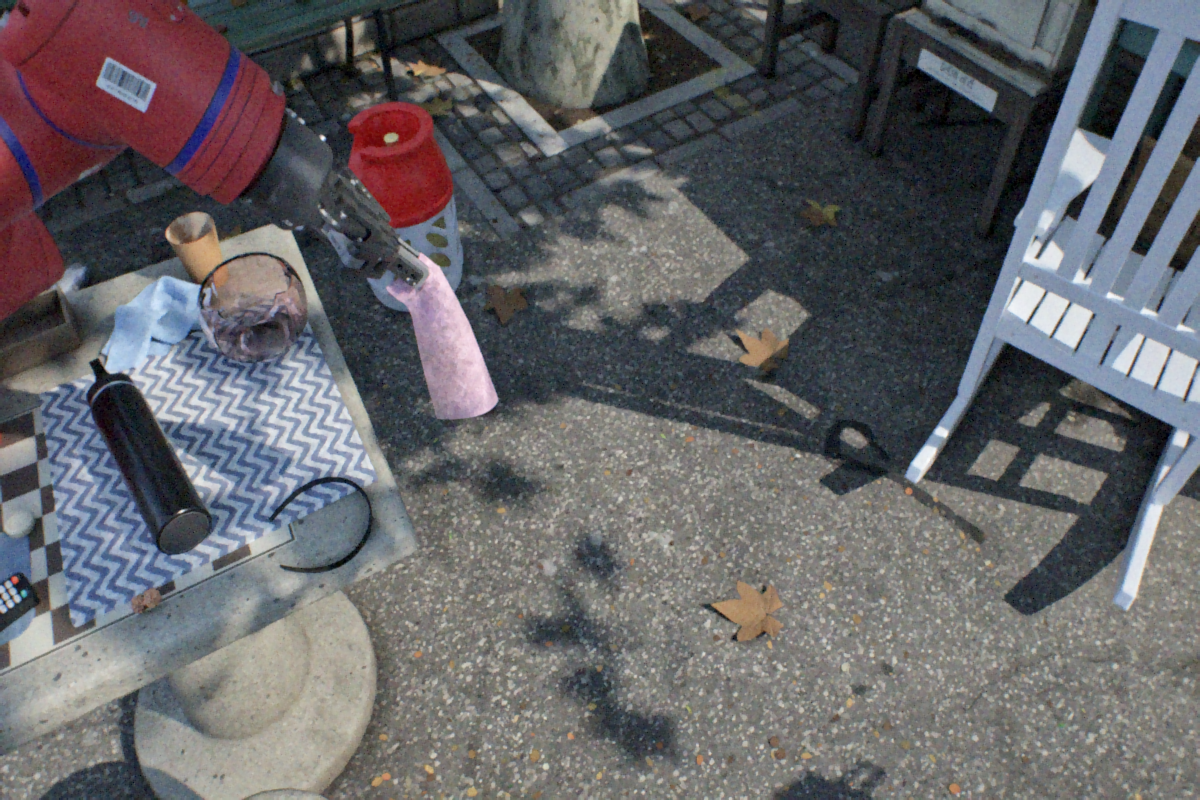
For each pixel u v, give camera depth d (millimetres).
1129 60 2924
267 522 1130
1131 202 1564
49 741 1723
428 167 2269
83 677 1002
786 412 2247
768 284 2563
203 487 1167
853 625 1863
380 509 1146
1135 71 2878
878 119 2886
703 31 3557
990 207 2620
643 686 1783
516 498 2087
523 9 3106
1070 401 2258
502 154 3013
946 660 1809
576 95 3176
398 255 749
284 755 1626
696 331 2441
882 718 1733
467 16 3614
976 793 1638
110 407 1141
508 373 2348
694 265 2621
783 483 2104
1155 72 1404
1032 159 2955
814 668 1802
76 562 1094
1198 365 2334
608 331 2445
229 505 1148
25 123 615
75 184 2949
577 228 2742
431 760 1692
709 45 3482
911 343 2401
